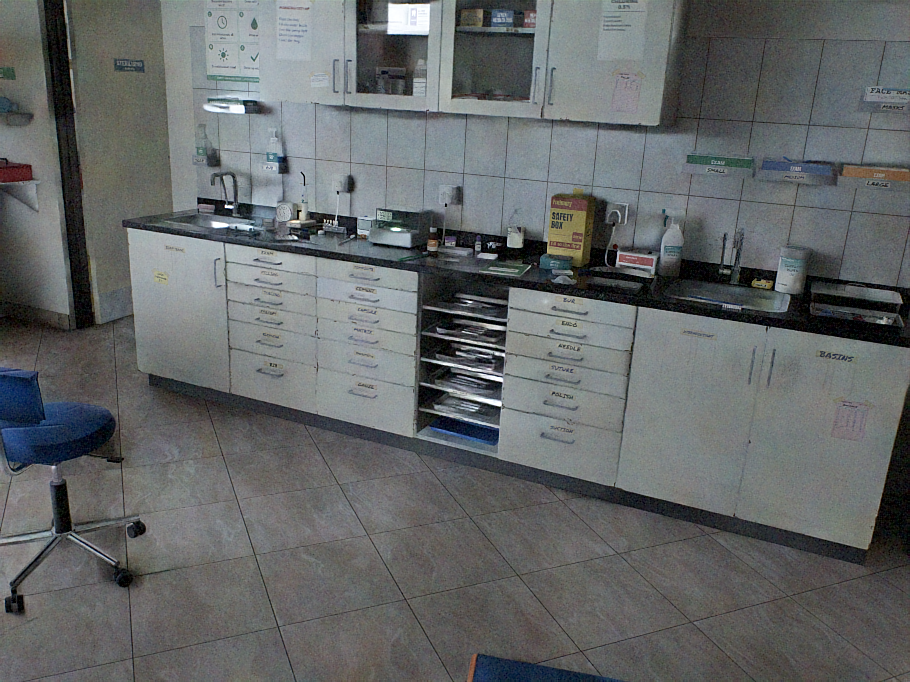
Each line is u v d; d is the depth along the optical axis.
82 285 4.963
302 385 3.649
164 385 4.126
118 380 4.217
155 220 3.872
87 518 2.907
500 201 3.555
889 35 2.791
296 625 2.394
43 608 2.411
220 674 2.182
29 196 4.757
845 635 2.478
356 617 2.444
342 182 3.834
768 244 3.129
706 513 3.057
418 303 3.291
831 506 2.784
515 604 2.545
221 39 3.955
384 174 3.766
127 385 4.157
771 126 3.017
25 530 2.812
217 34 3.957
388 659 2.272
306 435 3.679
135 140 5.131
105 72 4.822
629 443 3.043
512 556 2.807
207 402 3.993
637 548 2.896
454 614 2.481
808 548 2.926
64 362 4.435
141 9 5.006
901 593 2.709
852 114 2.894
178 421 3.758
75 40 4.585
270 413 3.867
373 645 2.326
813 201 3.022
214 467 3.334
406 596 2.557
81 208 4.872
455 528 2.966
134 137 5.119
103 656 2.227
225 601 2.487
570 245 3.309
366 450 3.560
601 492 3.223
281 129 3.944
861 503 2.739
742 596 2.647
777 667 2.321
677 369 2.890
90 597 2.473
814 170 2.877
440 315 3.486
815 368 2.688
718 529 3.054
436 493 3.215
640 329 2.909
